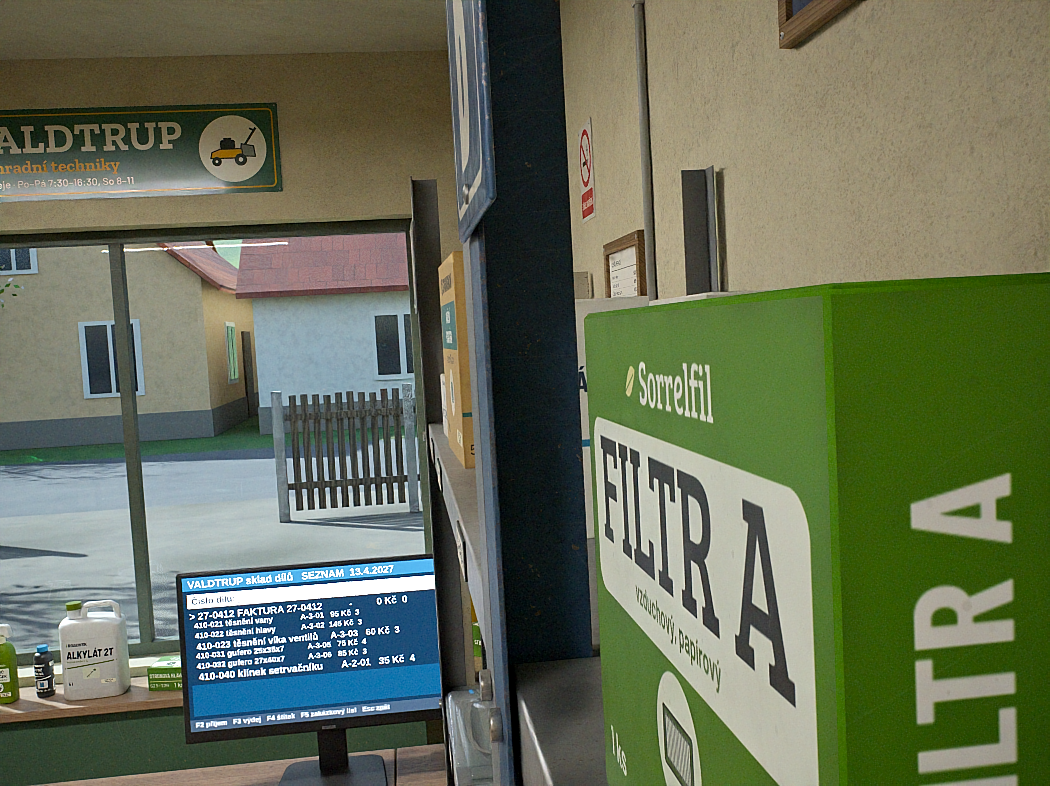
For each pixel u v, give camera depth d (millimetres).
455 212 3499
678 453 172
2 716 3156
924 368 113
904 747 115
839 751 115
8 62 3298
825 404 112
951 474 114
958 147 781
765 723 138
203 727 1920
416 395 3651
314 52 3405
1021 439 115
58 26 2992
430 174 3481
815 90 1034
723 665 154
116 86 3342
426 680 1969
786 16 1055
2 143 3307
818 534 116
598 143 2115
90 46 3203
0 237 3450
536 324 346
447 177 3489
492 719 333
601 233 2142
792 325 120
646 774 210
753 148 1219
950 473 114
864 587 113
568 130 2456
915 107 841
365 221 3593
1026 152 698
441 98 3471
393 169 3465
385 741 3336
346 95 3432
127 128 3351
